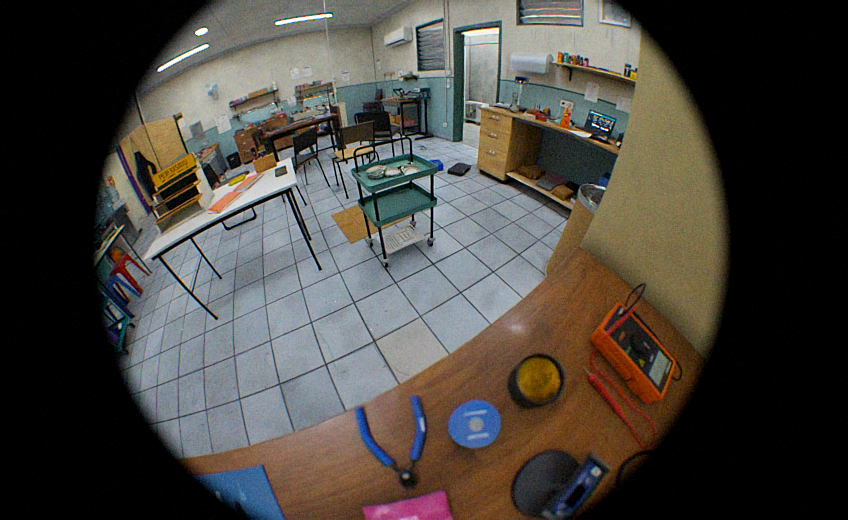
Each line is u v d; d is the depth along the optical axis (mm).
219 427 638
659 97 143
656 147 187
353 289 1393
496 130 2083
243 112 3769
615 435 129
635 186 249
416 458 157
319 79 4334
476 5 1817
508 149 2081
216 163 3681
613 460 106
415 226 1862
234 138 3658
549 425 169
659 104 149
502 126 1991
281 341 1100
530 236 1695
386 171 1215
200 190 901
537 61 1584
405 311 1256
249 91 3553
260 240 1853
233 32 1932
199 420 625
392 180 1113
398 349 1080
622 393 164
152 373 722
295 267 1562
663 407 121
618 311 229
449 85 3125
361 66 4638
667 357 151
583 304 285
